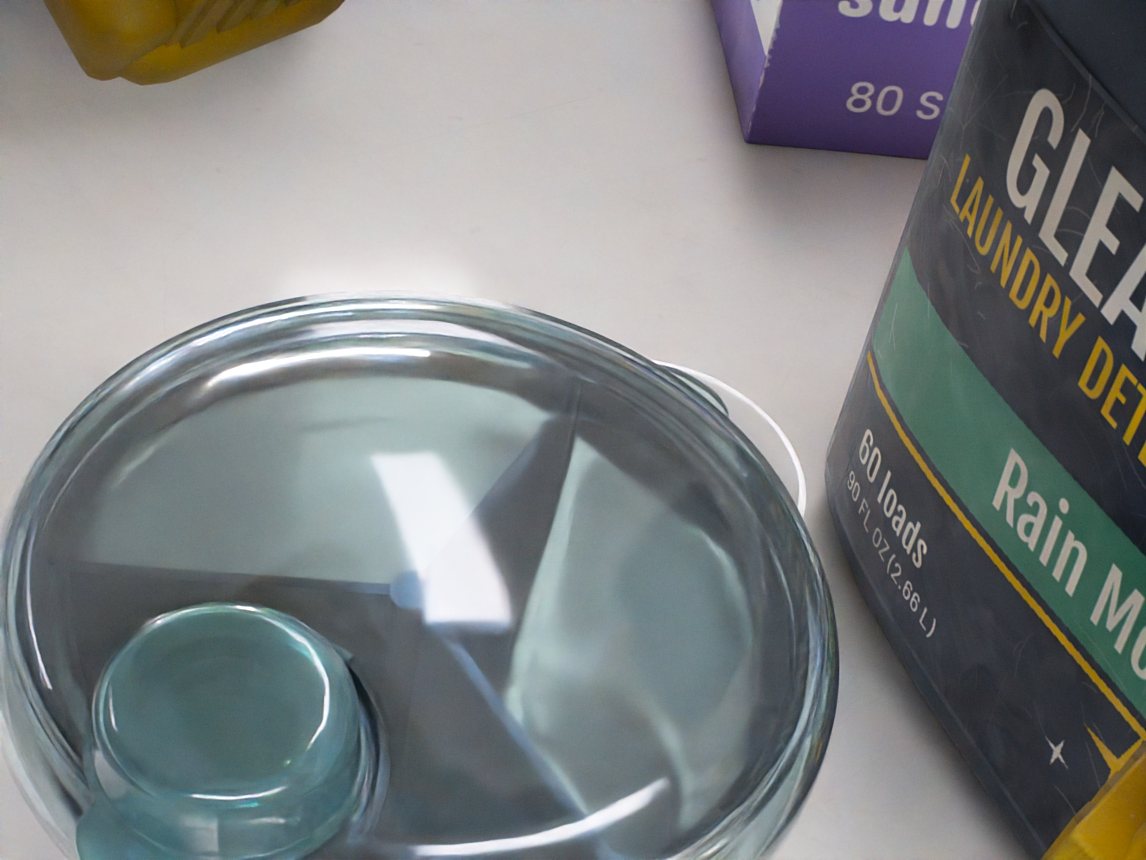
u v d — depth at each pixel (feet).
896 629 1.069
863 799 1.039
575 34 1.568
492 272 1.325
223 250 1.301
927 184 0.999
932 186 0.989
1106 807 0.479
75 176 1.338
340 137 1.415
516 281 1.321
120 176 1.345
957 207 0.951
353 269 1.306
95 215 1.309
